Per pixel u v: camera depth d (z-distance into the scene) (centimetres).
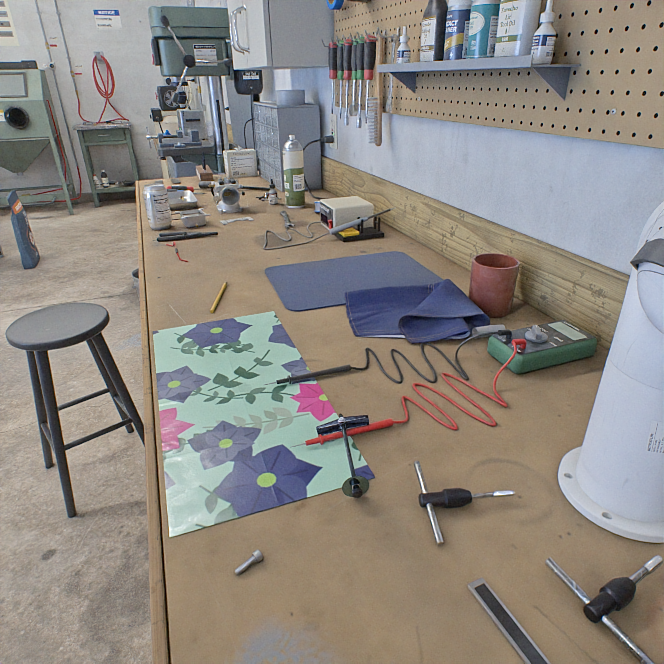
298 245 126.4
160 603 40.6
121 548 150.4
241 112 297.8
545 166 84.4
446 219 112.6
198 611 39.9
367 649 37.1
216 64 223.8
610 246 74.9
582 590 39.5
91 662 121.1
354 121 156.2
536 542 45.3
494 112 90.9
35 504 166.6
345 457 55.6
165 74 220.2
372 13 128.2
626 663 35.9
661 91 61.4
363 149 153.5
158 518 48.5
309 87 190.6
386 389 67.8
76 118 542.0
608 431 45.0
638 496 44.8
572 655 36.5
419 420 61.6
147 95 556.1
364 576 42.5
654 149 65.8
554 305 85.4
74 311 159.4
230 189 155.6
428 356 75.5
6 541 153.4
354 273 106.9
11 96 467.4
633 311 41.6
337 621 39.0
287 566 43.5
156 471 54.5
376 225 142.2
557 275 83.5
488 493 49.1
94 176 548.6
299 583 42.0
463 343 74.8
